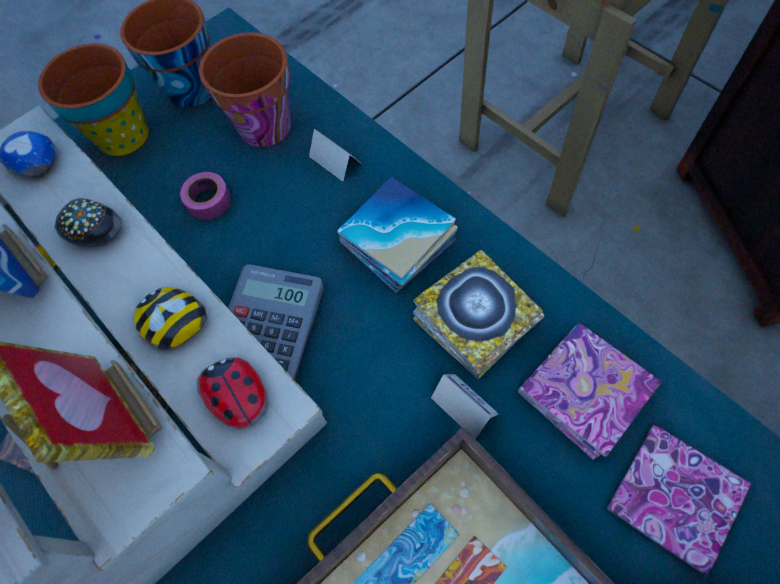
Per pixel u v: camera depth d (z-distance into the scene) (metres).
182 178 0.813
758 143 1.329
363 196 0.783
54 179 0.722
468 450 0.607
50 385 0.429
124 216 0.692
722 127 1.439
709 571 0.562
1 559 0.383
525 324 0.658
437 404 0.655
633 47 1.641
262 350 0.609
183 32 0.845
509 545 0.580
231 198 0.794
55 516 0.625
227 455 0.564
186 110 0.868
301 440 0.627
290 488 0.625
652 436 0.620
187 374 0.602
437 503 0.601
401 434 0.643
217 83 0.777
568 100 1.586
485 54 1.422
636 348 0.671
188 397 0.591
